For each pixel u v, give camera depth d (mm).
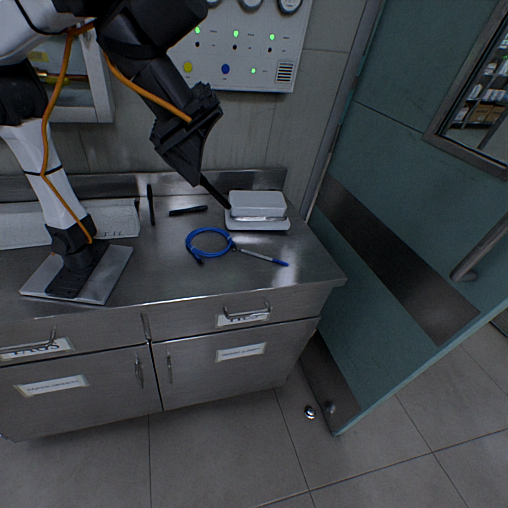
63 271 652
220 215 926
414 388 1412
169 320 720
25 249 732
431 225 682
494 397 1411
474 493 1110
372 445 1206
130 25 284
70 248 582
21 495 997
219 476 1083
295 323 880
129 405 1025
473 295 604
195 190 1001
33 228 789
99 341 713
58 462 1075
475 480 1143
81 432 1154
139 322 697
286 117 912
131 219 860
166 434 1173
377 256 861
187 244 788
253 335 871
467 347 1622
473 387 1442
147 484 1048
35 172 484
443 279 664
